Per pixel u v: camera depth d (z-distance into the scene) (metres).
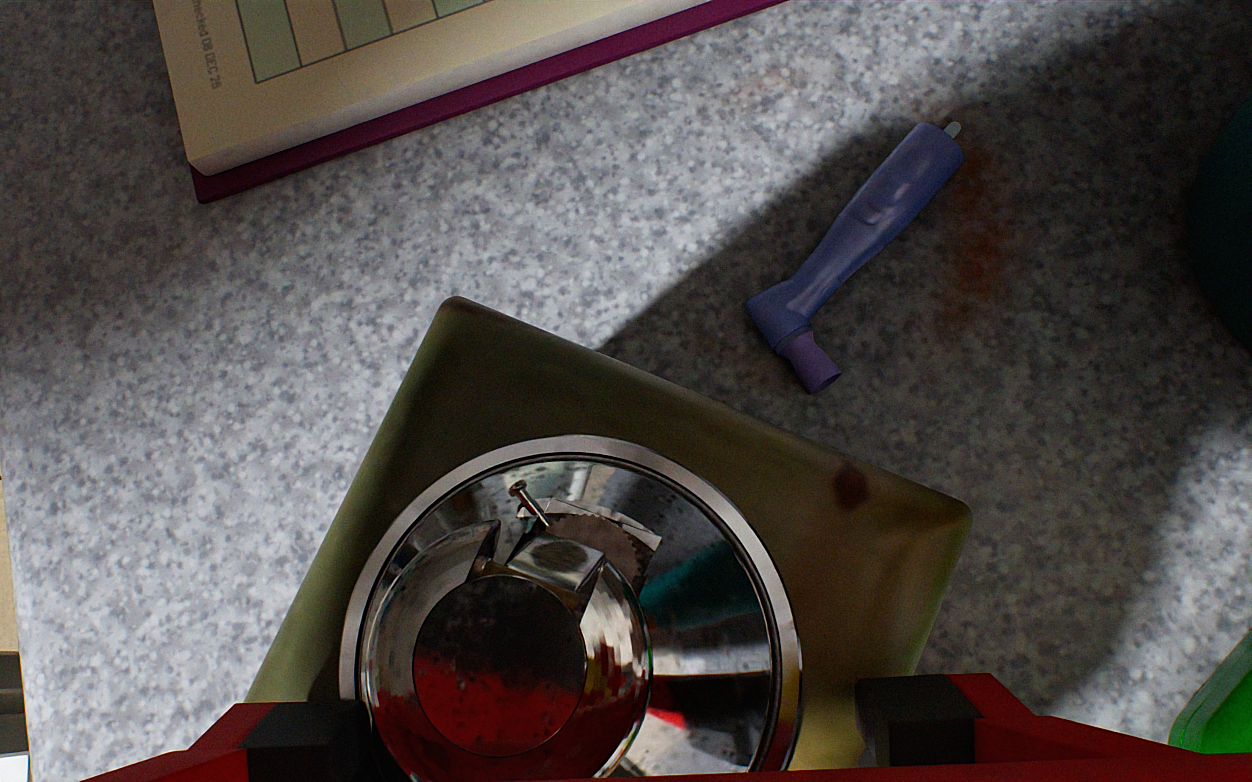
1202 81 0.213
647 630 0.102
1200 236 0.197
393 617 0.103
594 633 0.100
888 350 0.209
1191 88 0.213
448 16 0.227
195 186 0.236
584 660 0.099
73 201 0.242
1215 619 0.190
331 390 0.223
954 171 0.207
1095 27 0.218
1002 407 0.204
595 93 0.230
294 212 0.233
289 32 0.231
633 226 0.222
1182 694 0.188
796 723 0.127
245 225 0.234
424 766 0.100
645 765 0.118
